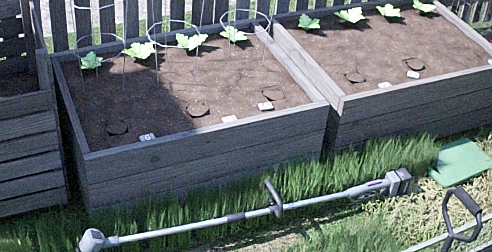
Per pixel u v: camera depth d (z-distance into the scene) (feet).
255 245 8.835
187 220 8.977
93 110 8.762
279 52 10.021
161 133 8.465
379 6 11.744
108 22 10.164
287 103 9.194
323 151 9.447
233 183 9.135
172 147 8.292
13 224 8.748
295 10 11.652
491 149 10.608
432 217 9.268
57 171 8.518
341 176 9.466
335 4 11.947
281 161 9.409
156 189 8.650
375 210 9.269
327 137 9.828
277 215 8.565
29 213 8.946
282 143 9.138
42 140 8.074
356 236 8.769
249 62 9.931
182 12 10.655
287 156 9.362
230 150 8.780
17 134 7.840
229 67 9.723
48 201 8.765
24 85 9.247
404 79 9.918
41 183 8.509
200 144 8.470
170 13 10.570
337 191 9.641
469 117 10.835
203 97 9.152
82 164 8.085
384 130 9.973
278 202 8.372
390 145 9.724
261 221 8.999
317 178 9.024
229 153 8.809
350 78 9.783
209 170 8.853
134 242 8.204
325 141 9.917
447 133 10.829
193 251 8.671
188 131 8.360
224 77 9.580
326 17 11.299
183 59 9.902
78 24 9.942
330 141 9.775
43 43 7.856
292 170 9.047
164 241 8.392
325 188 9.673
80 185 8.969
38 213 8.964
